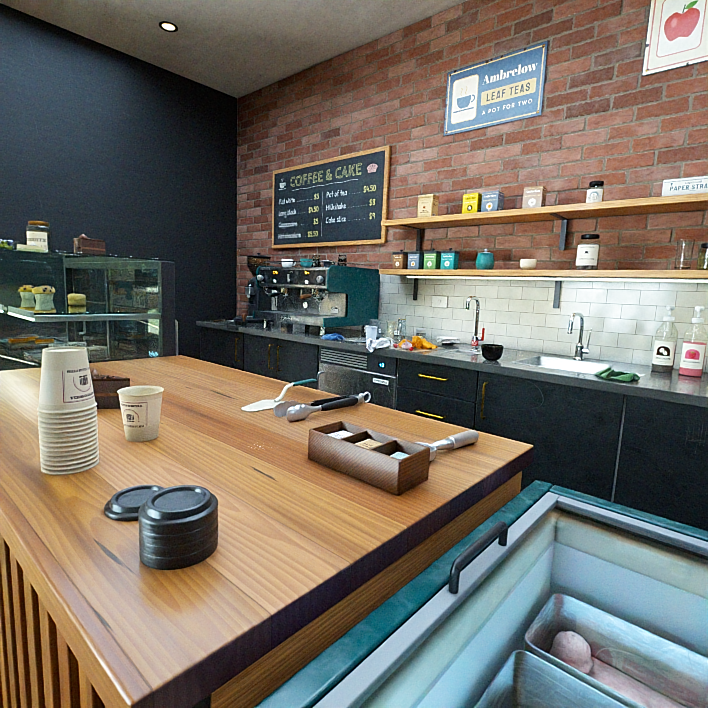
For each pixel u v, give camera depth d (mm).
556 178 2488
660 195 2179
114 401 1051
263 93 4068
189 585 450
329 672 409
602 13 2278
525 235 2624
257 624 404
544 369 2002
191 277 4203
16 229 3175
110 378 1042
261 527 563
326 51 3405
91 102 3424
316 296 3098
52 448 685
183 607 419
